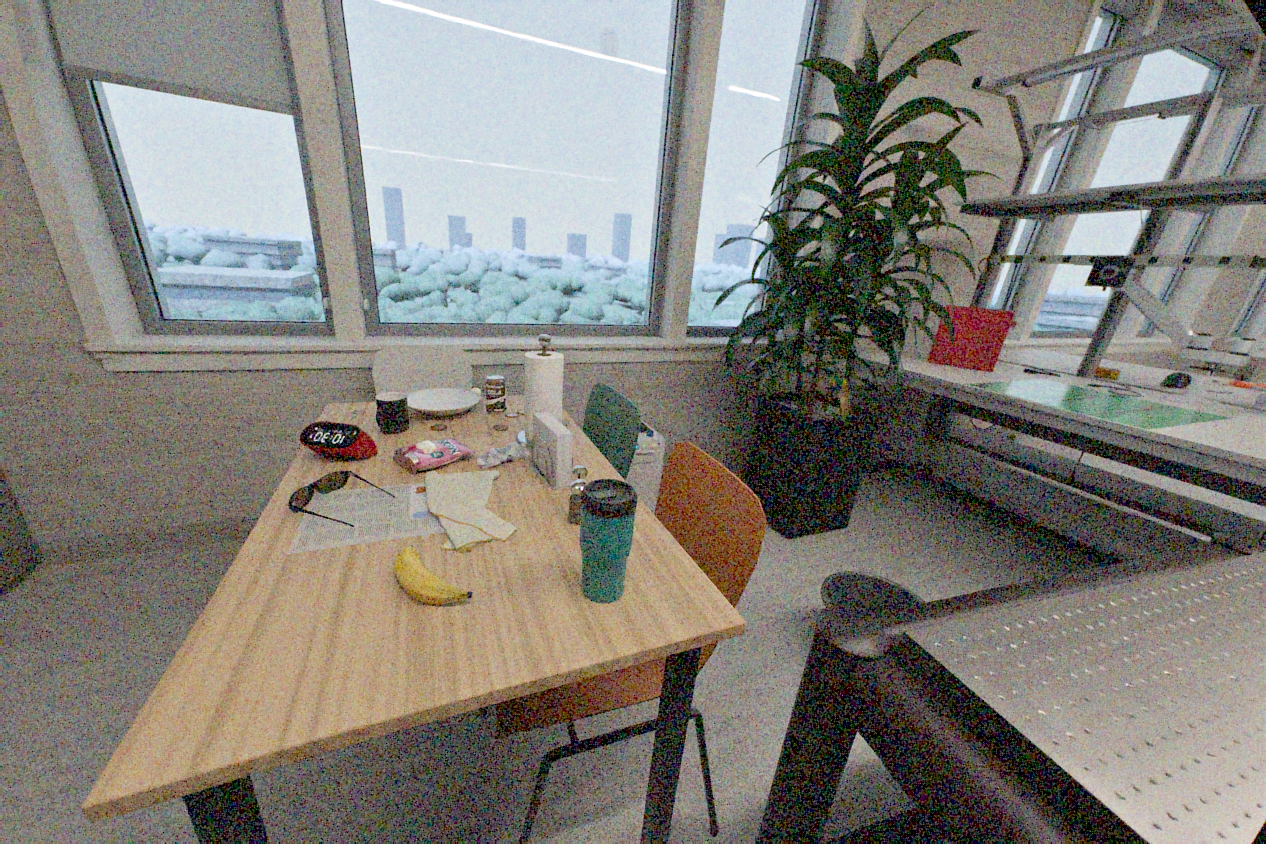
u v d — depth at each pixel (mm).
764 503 2355
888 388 3114
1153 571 837
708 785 968
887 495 2758
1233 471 1324
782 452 2206
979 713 522
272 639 587
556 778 1144
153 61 1475
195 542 1885
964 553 2223
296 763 1140
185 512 1838
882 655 598
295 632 599
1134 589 734
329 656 568
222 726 482
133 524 1789
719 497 973
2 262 1431
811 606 1798
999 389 1884
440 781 1121
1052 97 2740
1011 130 2715
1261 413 1780
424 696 527
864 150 1698
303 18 1511
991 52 2476
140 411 1674
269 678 536
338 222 1727
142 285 1685
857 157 1720
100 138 1529
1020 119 2299
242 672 541
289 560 730
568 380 2243
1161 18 2989
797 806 711
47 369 1550
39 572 1702
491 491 985
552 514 917
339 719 495
